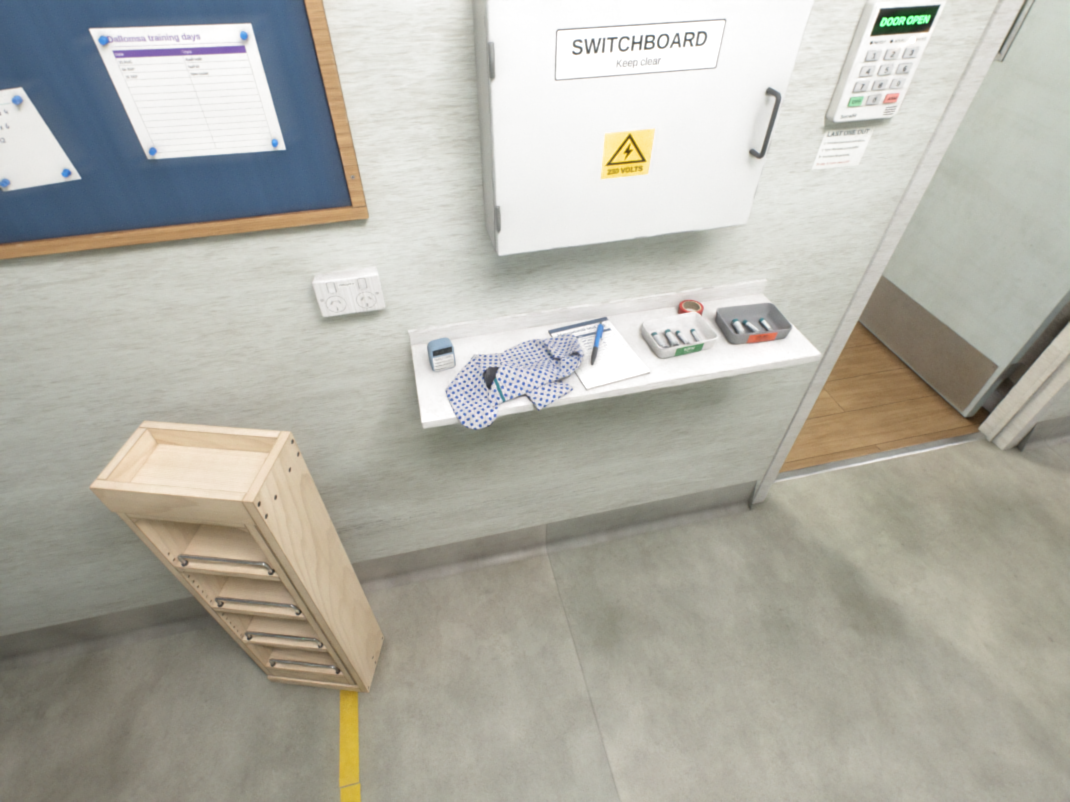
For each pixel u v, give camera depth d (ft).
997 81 6.242
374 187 2.957
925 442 6.999
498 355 3.607
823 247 3.965
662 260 3.721
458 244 3.298
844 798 4.360
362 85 2.617
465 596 5.593
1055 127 5.757
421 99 2.716
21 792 4.443
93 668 5.126
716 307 3.981
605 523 5.943
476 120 2.841
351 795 4.403
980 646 5.188
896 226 3.948
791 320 4.418
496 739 4.678
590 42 2.378
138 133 2.513
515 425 4.534
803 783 4.433
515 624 5.382
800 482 6.572
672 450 5.297
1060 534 6.034
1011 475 6.615
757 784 4.432
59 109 2.390
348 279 3.185
